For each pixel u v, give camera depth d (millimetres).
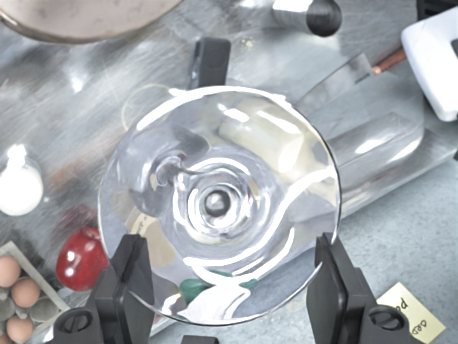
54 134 400
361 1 406
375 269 582
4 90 324
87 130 418
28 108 357
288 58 453
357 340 95
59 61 333
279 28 410
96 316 93
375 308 96
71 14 205
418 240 584
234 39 403
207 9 356
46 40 240
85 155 443
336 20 364
